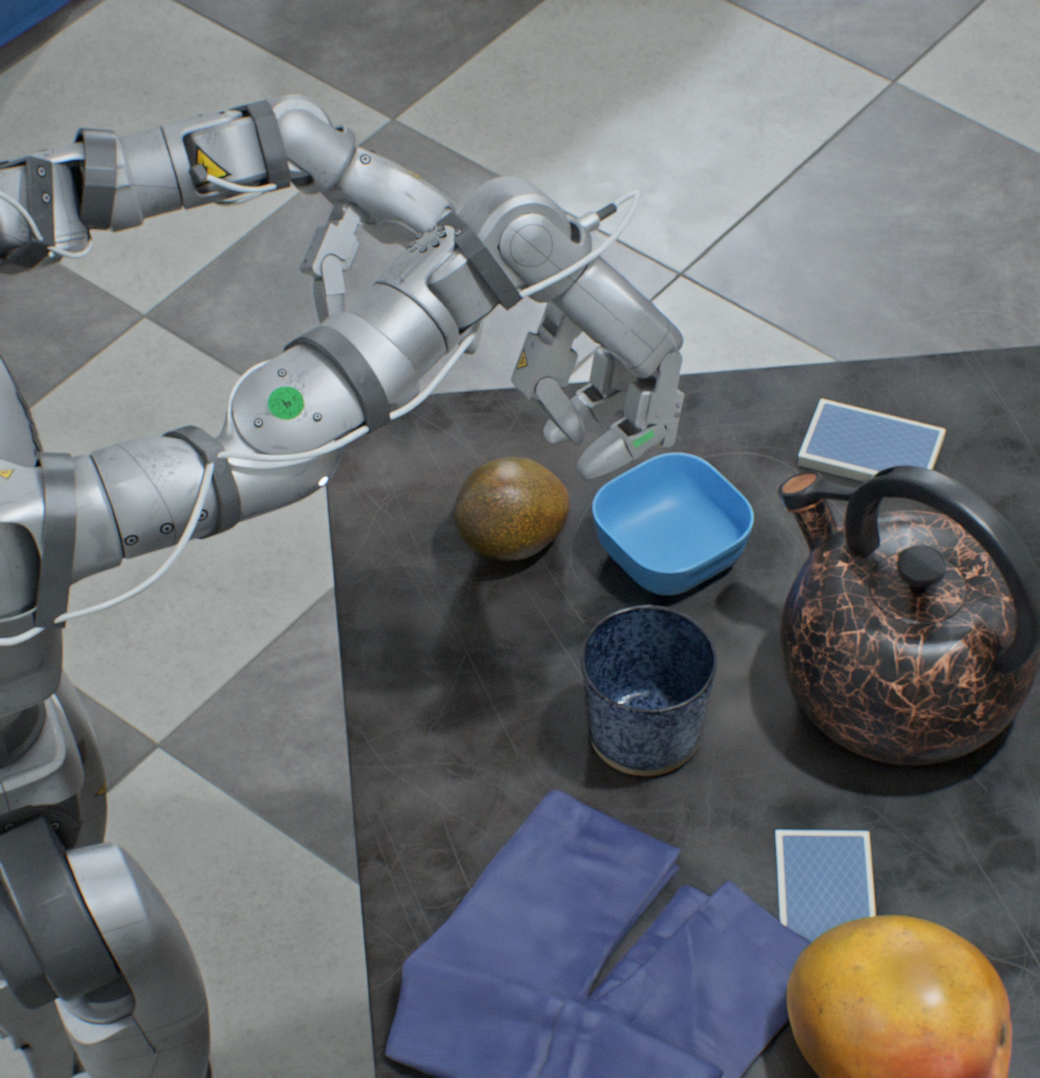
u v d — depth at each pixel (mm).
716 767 1955
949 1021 1698
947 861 1904
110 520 1615
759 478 2124
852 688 1881
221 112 1972
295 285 3320
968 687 1870
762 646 2022
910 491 1832
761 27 3611
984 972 1727
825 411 2151
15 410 1711
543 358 1748
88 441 3165
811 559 1934
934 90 3532
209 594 3023
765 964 1847
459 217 1717
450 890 1892
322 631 2990
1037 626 1823
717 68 3561
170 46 3595
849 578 1903
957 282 3316
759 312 3287
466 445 2147
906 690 1868
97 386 3218
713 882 1895
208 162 1963
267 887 2786
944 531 1928
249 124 1968
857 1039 1713
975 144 3468
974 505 1807
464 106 3519
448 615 2042
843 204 3402
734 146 3468
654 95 3529
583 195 3414
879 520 1936
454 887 1894
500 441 2149
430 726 1979
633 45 3590
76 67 3570
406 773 1953
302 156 1983
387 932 1871
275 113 1980
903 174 3434
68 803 1978
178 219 3392
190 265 3342
